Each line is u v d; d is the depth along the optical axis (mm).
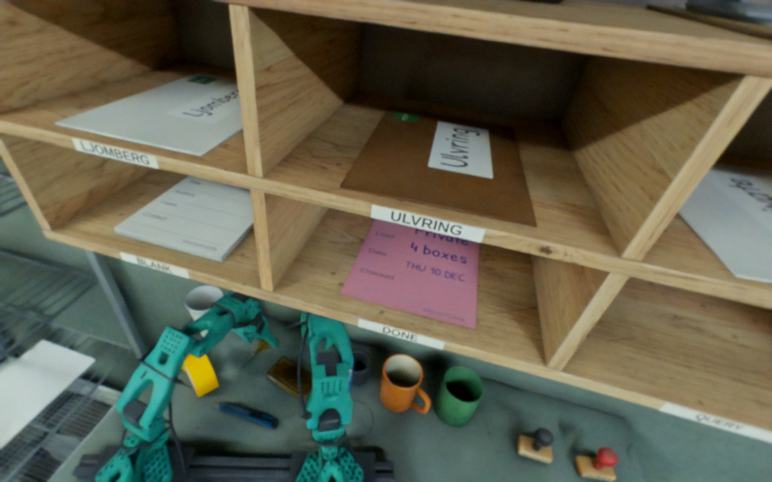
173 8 544
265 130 299
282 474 624
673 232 303
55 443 1286
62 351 1123
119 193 522
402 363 776
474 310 403
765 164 446
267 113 296
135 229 448
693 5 303
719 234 303
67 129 355
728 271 267
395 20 218
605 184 320
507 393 817
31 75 387
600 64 402
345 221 516
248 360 821
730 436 748
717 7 270
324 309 389
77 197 467
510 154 397
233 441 688
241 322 734
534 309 414
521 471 692
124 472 540
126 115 389
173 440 680
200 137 362
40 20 384
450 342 368
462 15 208
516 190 333
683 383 354
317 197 308
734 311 441
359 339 889
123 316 1051
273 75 291
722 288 260
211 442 683
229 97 462
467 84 503
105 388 1409
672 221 318
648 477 898
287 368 803
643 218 251
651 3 407
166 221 466
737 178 400
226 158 336
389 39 496
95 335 1272
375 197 305
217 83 504
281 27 285
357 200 300
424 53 495
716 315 433
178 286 966
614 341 387
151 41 520
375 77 530
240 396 757
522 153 408
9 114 369
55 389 1030
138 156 334
